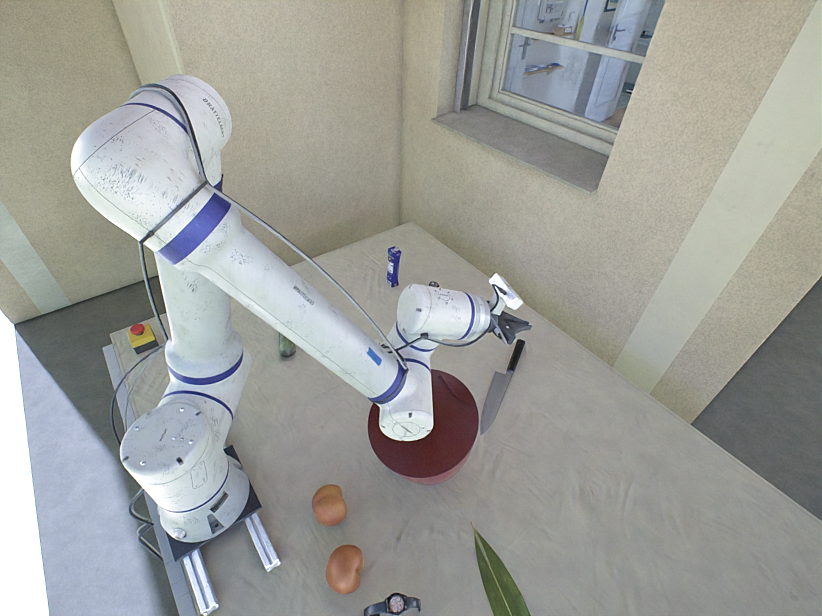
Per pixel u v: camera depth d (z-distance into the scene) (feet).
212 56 4.593
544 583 3.034
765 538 3.300
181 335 2.691
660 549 3.222
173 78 1.972
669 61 3.474
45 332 7.842
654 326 4.538
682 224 3.901
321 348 2.154
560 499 3.487
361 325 4.913
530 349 4.715
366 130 6.325
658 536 3.292
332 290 5.358
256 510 3.237
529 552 3.183
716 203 3.611
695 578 3.081
